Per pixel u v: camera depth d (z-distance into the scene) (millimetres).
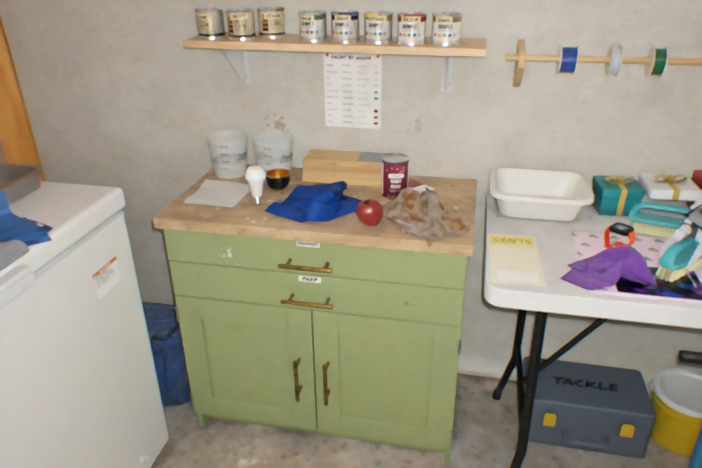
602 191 1536
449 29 1463
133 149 1955
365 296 1522
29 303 1173
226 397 1799
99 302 1397
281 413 1772
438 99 1679
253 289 1585
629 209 1551
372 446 1816
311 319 1594
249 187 1672
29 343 1183
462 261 1420
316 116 1775
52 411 1269
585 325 1910
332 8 1627
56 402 1279
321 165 1710
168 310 2004
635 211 1457
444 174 1776
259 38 1605
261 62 1735
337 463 1759
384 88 1696
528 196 1493
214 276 1592
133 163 1979
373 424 1717
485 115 1673
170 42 1764
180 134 1895
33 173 1385
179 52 1772
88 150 1992
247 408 1791
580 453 1790
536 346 1402
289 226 1472
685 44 1496
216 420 1918
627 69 1548
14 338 1142
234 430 1879
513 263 1337
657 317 1197
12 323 1134
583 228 1496
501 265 1329
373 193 1658
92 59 1840
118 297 1473
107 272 1418
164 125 1892
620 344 1916
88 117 1935
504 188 1684
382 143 1772
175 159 1940
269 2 1654
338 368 1649
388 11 1531
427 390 1630
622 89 1572
